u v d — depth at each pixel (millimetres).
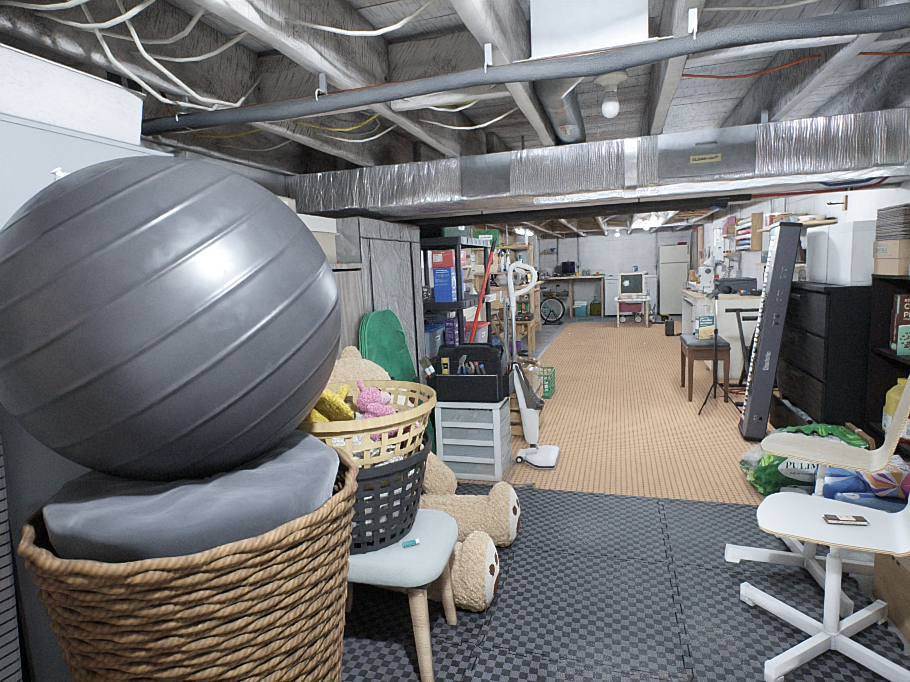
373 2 1540
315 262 996
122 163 887
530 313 7151
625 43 1314
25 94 1148
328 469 1012
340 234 2738
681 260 10802
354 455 1476
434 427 3763
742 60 2145
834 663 1528
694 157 2289
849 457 1858
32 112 1166
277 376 902
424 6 1154
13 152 1123
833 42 1410
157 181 851
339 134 2390
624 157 2369
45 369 771
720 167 2266
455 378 2917
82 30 1222
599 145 2394
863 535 1450
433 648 1665
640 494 2726
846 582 1896
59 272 762
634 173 2361
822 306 2776
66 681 1225
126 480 996
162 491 928
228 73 1707
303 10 1305
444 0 1546
